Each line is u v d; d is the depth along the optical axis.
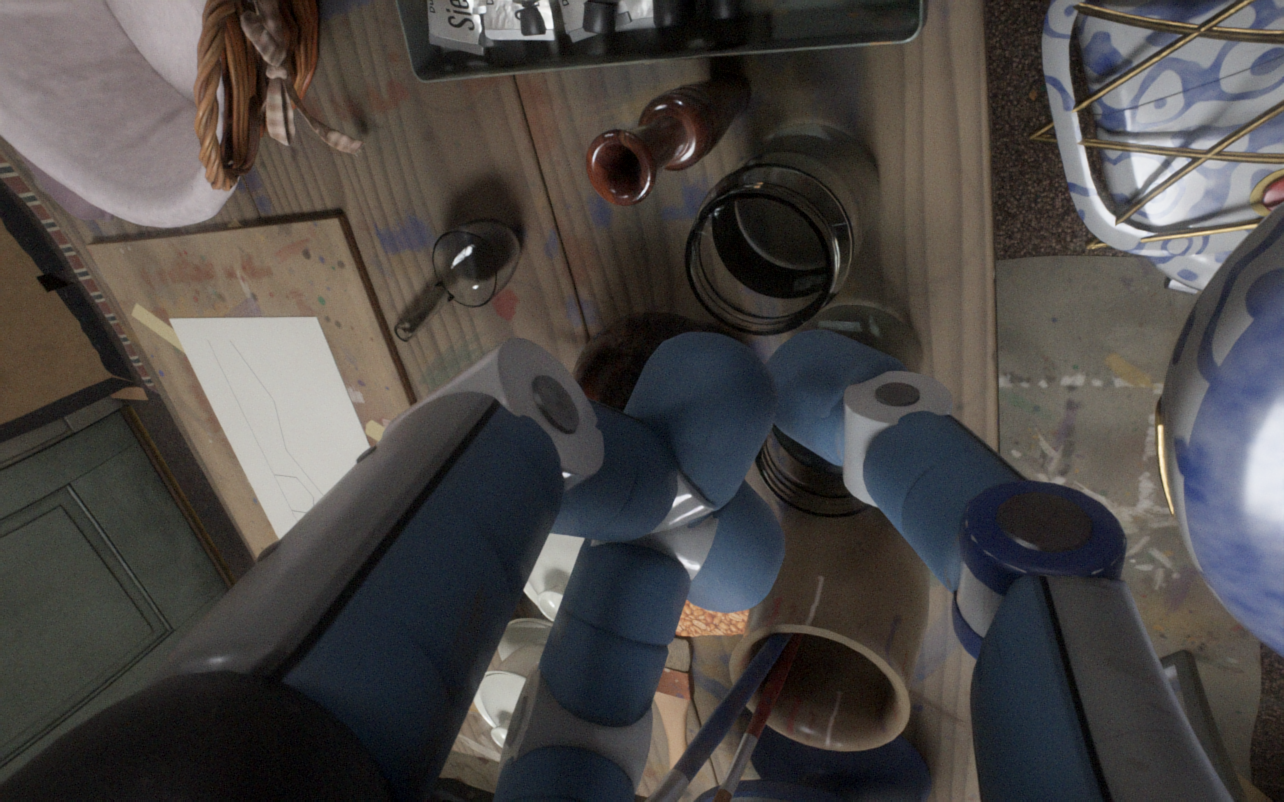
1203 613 1.280
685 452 0.105
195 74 0.494
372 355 0.584
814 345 0.132
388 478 0.060
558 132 0.445
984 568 0.088
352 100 0.485
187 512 2.385
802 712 0.448
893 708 0.408
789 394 0.131
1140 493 1.214
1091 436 1.197
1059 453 1.230
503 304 0.524
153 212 0.447
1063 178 1.031
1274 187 0.729
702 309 0.469
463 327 0.548
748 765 0.690
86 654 2.147
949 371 0.432
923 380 0.122
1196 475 0.305
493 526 0.061
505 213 0.486
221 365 0.660
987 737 0.073
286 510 0.738
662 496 0.102
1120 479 1.215
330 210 0.538
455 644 0.052
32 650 2.050
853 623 0.397
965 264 0.399
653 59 0.374
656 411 0.105
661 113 0.325
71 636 2.116
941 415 0.113
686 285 0.465
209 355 0.659
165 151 0.477
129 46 0.498
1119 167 0.776
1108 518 0.089
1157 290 1.056
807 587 0.418
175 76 0.501
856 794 0.609
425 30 0.429
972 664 0.534
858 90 0.375
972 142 0.368
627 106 0.422
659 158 0.291
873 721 0.425
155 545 2.308
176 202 0.437
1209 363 0.290
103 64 0.488
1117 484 1.221
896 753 0.591
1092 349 1.130
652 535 0.110
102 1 0.489
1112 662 0.071
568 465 0.079
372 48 0.461
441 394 0.081
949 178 0.380
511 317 0.527
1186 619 1.296
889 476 0.109
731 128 0.407
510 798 0.099
